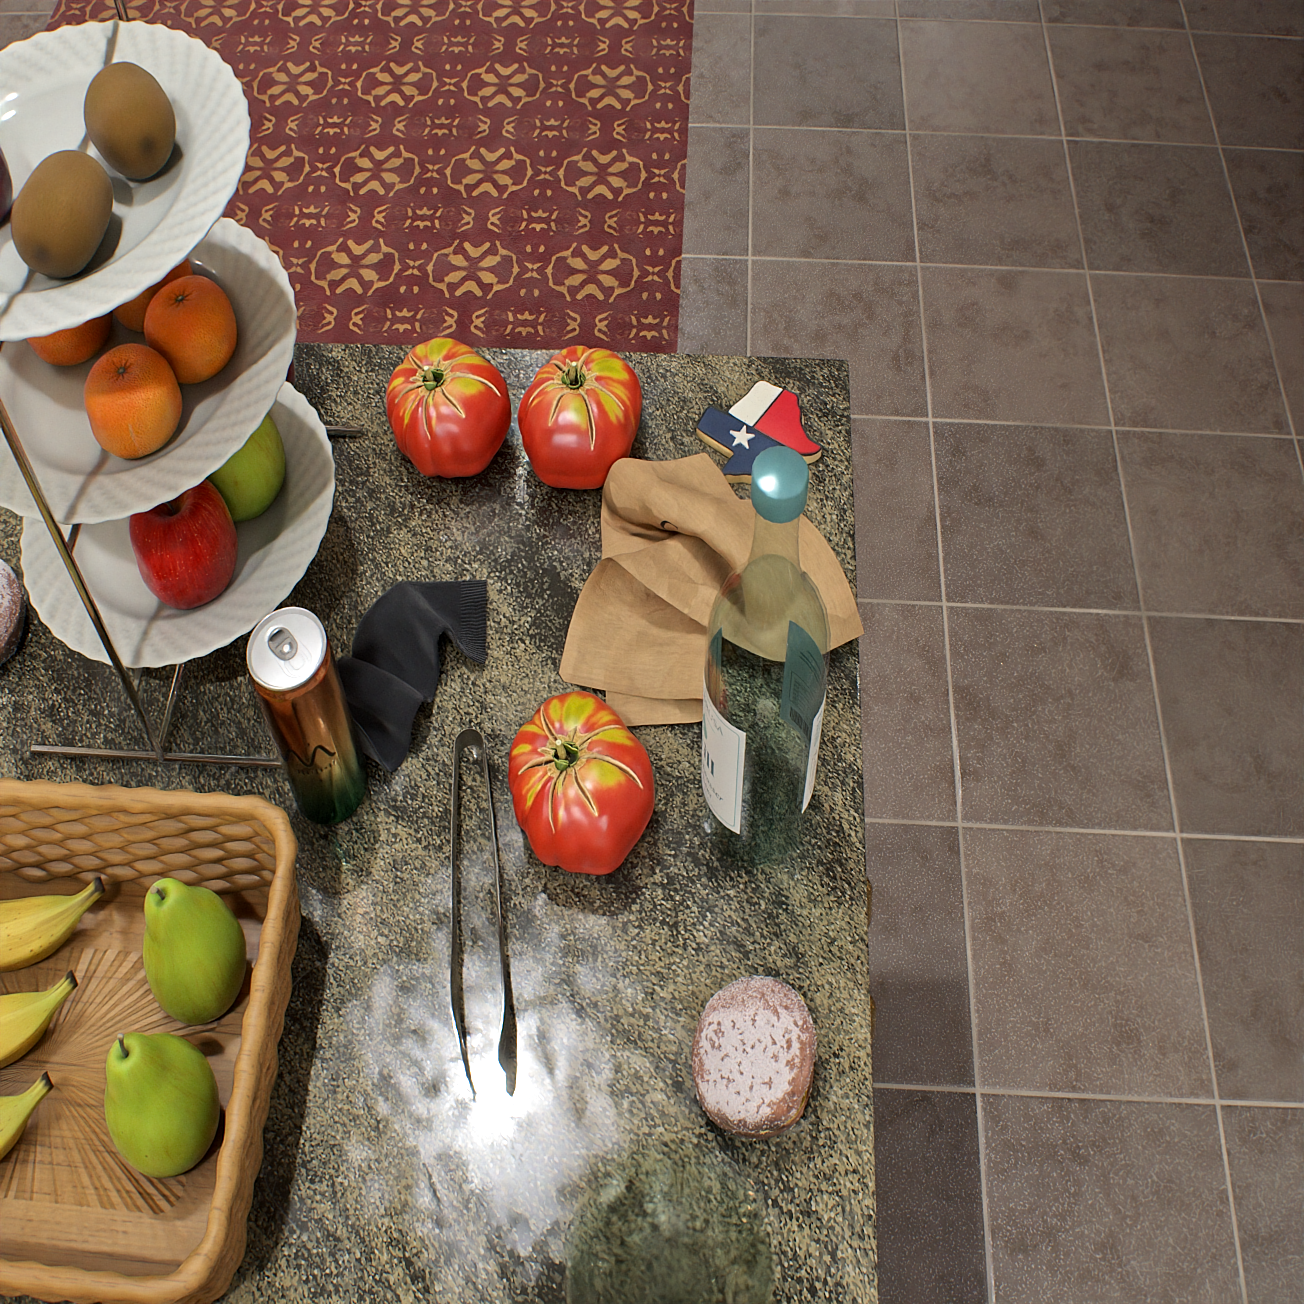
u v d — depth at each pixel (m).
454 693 1.027
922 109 2.787
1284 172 2.670
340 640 1.054
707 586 1.041
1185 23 2.920
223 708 1.026
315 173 2.742
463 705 1.021
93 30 0.874
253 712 1.023
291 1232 0.835
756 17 2.959
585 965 0.917
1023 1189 1.720
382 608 1.062
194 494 0.951
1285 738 2.032
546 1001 0.905
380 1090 0.878
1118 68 2.844
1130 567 2.198
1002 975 1.863
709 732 0.868
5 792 0.892
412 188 2.708
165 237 0.776
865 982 0.905
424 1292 0.815
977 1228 1.698
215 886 0.940
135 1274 0.818
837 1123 0.859
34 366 0.927
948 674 2.107
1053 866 1.941
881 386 2.407
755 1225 0.830
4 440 0.882
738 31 2.935
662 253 2.592
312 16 3.014
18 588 1.055
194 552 0.942
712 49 2.906
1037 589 2.181
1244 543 2.215
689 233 2.617
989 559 2.213
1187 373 2.405
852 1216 0.830
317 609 1.069
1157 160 2.694
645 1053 0.885
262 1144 0.853
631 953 0.920
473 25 2.975
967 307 2.499
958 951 1.882
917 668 2.114
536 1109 0.869
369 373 1.193
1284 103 2.778
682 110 2.805
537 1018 0.899
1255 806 1.977
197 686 1.036
